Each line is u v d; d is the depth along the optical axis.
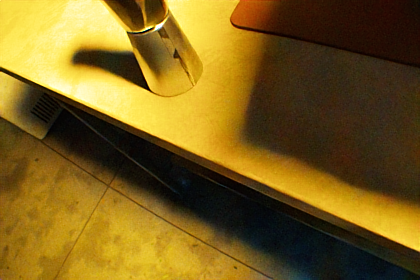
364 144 0.137
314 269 0.875
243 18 0.192
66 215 1.199
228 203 1.048
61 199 1.242
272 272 0.906
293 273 0.887
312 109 0.153
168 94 0.179
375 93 0.147
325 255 0.885
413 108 0.138
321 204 0.131
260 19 0.188
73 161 1.317
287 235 0.946
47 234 1.182
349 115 0.146
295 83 0.163
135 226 1.098
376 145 0.135
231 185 0.824
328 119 0.148
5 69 0.259
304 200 0.135
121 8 0.118
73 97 0.207
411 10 0.161
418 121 0.134
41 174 1.338
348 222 0.128
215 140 0.160
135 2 0.116
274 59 0.174
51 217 1.214
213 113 0.168
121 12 0.121
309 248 0.908
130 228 1.099
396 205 0.121
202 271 0.964
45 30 0.264
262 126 0.156
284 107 0.158
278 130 0.153
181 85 0.174
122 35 0.223
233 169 0.151
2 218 1.287
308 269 0.880
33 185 1.322
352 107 0.147
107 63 0.212
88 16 0.252
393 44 0.154
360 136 0.140
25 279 1.113
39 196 1.283
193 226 1.043
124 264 1.041
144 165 0.781
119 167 1.236
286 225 0.961
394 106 0.141
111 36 0.227
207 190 1.090
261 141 0.153
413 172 0.125
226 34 0.194
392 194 0.124
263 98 0.164
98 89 0.202
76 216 1.184
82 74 0.215
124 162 1.239
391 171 0.128
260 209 1.009
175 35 0.148
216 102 0.171
